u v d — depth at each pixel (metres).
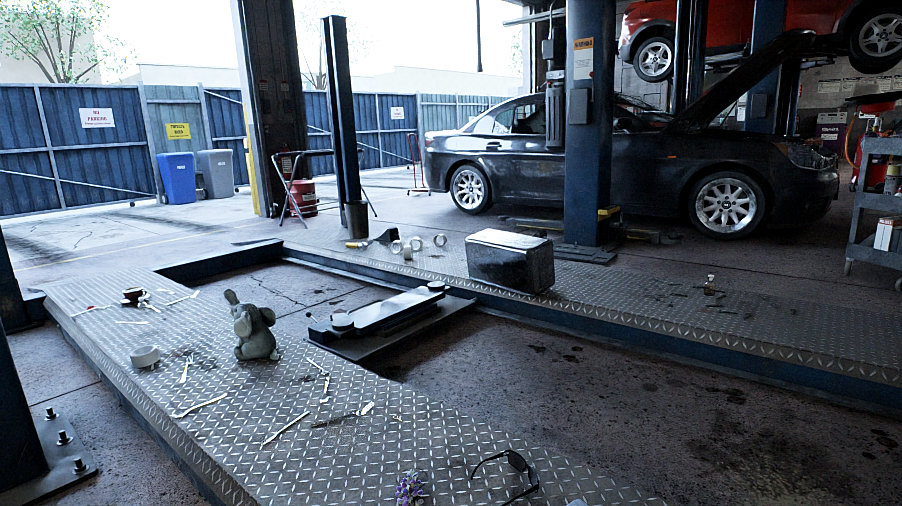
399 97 12.403
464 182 5.776
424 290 2.592
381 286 3.212
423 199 7.188
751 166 3.672
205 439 1.365
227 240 4.915
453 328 2.481
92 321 2.329
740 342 1.850
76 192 7.364
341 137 4.349
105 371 1.891
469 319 2.589
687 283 2.493
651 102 10.280
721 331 1.910
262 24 5.793
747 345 1.832
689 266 3.334
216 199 8.438
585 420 1.654
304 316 2.737
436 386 1.925
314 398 1.563
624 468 1.410
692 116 4.699
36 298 2.771
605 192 3.880
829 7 5.346
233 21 5.665
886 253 2.716
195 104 8.507
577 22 3.568
